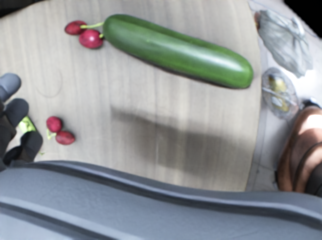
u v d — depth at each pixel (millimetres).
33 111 352
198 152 234
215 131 205
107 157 323
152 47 151
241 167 208
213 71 137
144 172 299
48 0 190
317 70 297
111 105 266
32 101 339
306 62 125
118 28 153
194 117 211
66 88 287
